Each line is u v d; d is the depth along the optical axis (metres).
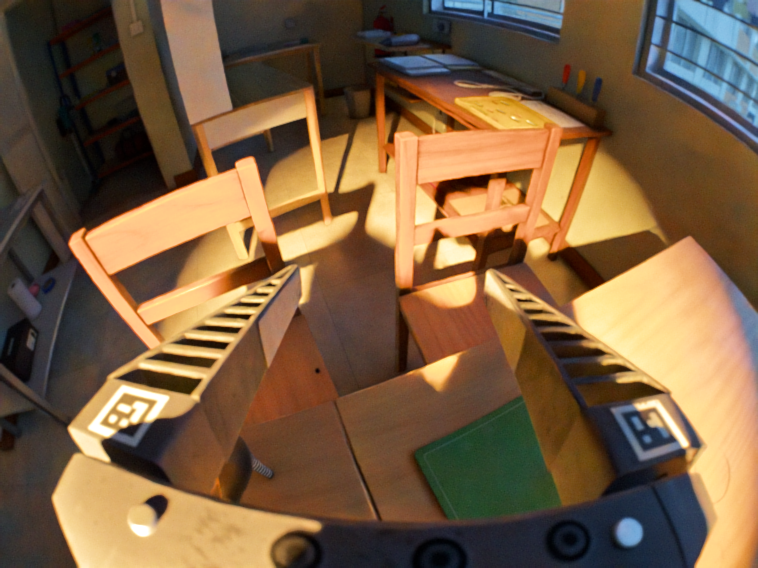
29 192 1.044
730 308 0.446
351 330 1.365
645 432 0.059
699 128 0.674
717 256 0.758
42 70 1.378
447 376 0.415
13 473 0.741
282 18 2.538
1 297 1.074
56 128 1.771
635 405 0.068
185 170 2.202
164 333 1.361
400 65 1.444
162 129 1.899
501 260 1.603
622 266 1.239
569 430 0.075
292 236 1.766
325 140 2.563
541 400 0.095
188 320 1.410
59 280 1.352
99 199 2.326
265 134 2.372
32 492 0.721
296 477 0.333
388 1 2.235
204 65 0.957
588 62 1.000
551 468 0.080
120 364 1.240
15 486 0.700
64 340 1.313
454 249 1.661
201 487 0.068
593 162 1.168
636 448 0.055
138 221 0.501
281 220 1.865
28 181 1.290
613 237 1.246
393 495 0.319
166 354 0.094
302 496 0.319
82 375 1.182
